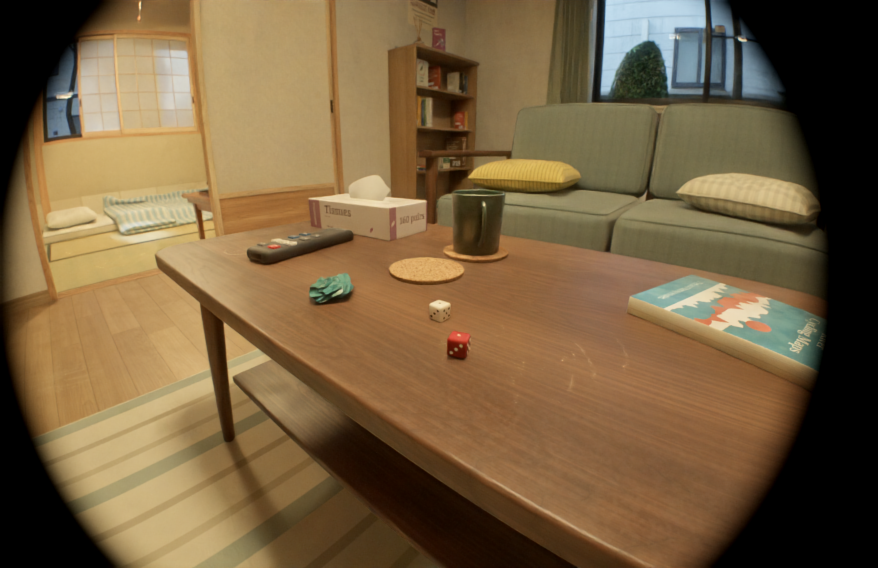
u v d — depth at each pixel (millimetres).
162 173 3881
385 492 435
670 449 183
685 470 169
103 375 925
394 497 428
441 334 315
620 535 140
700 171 1250
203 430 746
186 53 3772
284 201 2270
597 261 521
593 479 170
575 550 145
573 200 1214
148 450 678
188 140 4008
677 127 1288
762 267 774
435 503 419
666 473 168
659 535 137
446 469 190
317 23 2131
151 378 927
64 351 1031
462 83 2954
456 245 543
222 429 704
